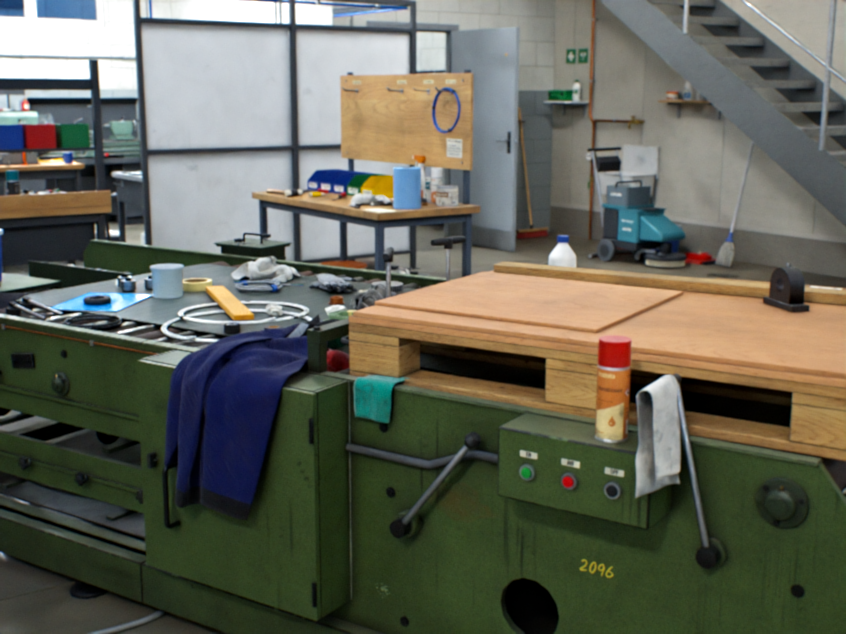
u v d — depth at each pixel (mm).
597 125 11216
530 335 2436
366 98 7070
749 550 2177
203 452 2712
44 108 12172
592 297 2816
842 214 7853
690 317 2615
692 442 2200
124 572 3192
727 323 2549
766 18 8174
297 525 2648
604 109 11110
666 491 2216
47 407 3332
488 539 2519
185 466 2706
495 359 2866
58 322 3454
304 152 8703
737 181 9865
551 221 11956
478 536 2533
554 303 2735
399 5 9154
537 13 11393
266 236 4800
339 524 2697
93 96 5954
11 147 5755
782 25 9298
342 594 2743
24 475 3454
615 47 10888
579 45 11295
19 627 3159
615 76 10933
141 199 8140
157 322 3371
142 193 7997
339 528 2699
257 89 8381
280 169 8607
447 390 2569
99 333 3153
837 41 8896
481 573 2546
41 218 5914
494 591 2535
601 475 2189
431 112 6512
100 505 3563
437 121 6474
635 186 10031
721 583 2222
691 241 10381
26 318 3356
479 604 2565
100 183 6055
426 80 6515
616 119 10903
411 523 2593
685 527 2244
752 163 9710
